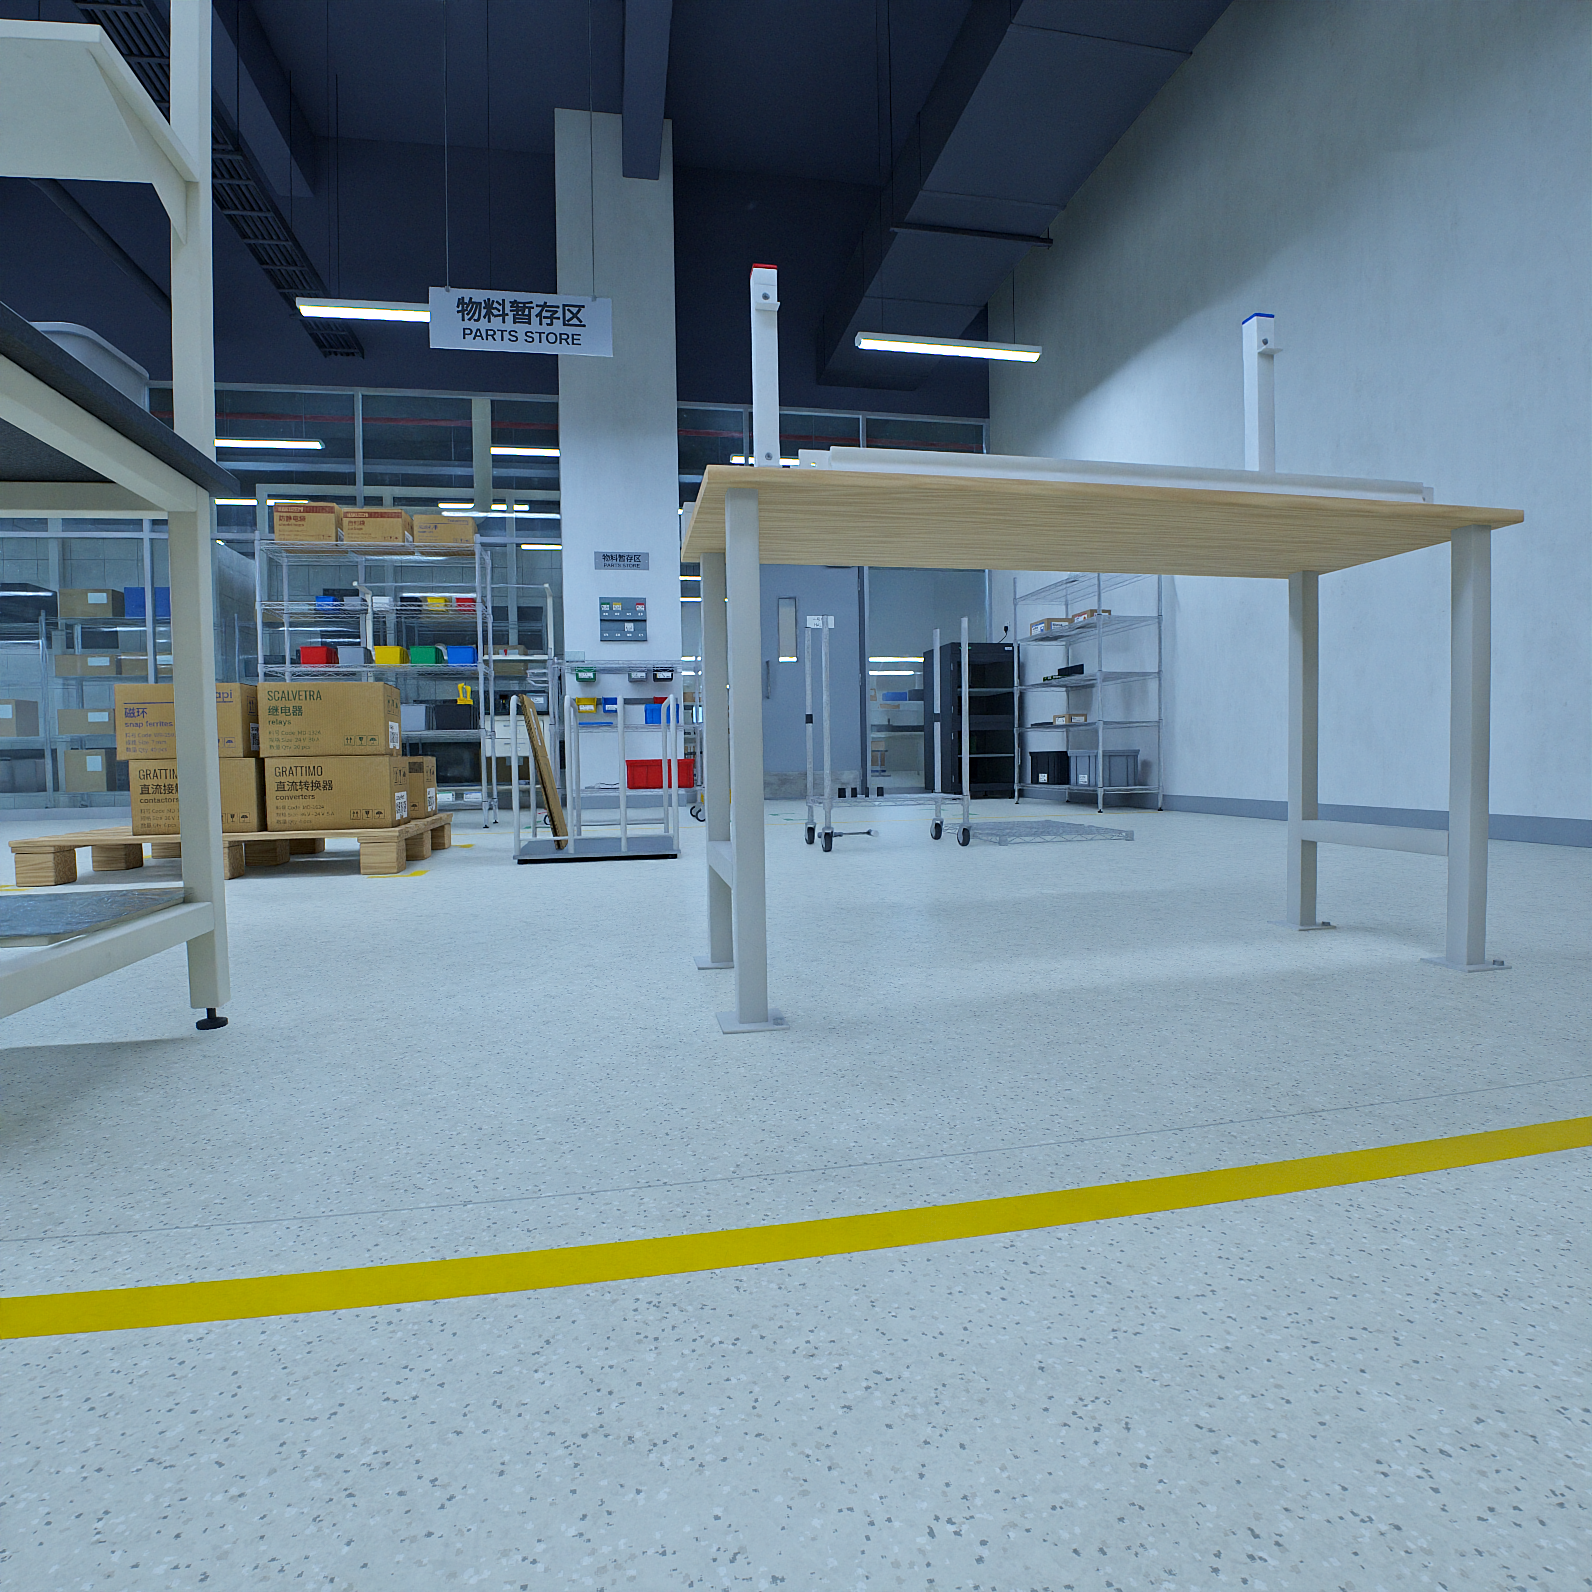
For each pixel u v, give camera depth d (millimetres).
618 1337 549
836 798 3492
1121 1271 609
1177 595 5350
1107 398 6029
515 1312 576
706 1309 577
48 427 868
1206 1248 634
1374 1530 391
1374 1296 568
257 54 5649
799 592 7680
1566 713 3111
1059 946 1662
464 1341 546
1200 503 1264
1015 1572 379
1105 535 1447
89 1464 441
